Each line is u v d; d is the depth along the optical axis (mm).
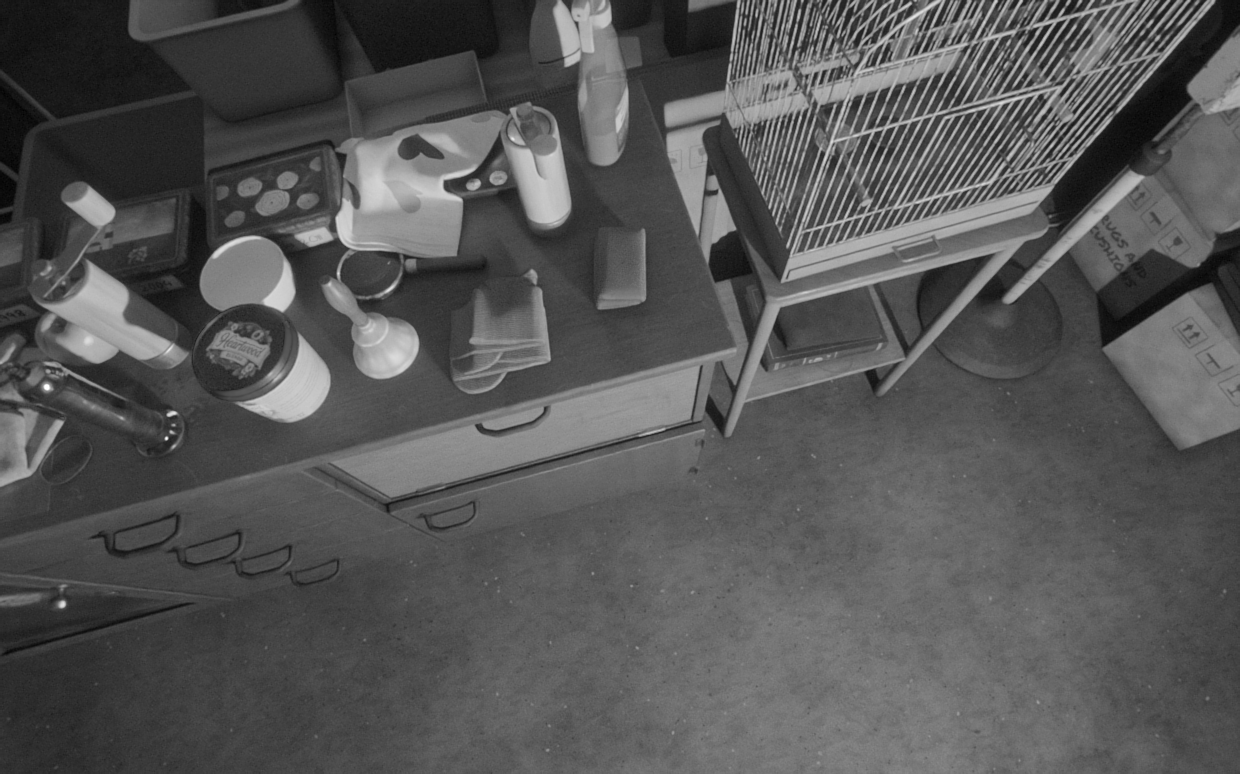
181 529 811
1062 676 1315
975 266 1633
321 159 848
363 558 1293
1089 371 1550
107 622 1295
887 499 1466
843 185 958
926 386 1559
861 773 1273
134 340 739
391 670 1392
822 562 1424
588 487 1231
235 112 1239
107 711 1394
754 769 1286
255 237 787
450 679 1379
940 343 1577
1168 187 1378
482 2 1171
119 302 701
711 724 1320
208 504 819
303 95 1241
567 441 1021
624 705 1342
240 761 1344
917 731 1294
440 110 1238
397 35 1185
